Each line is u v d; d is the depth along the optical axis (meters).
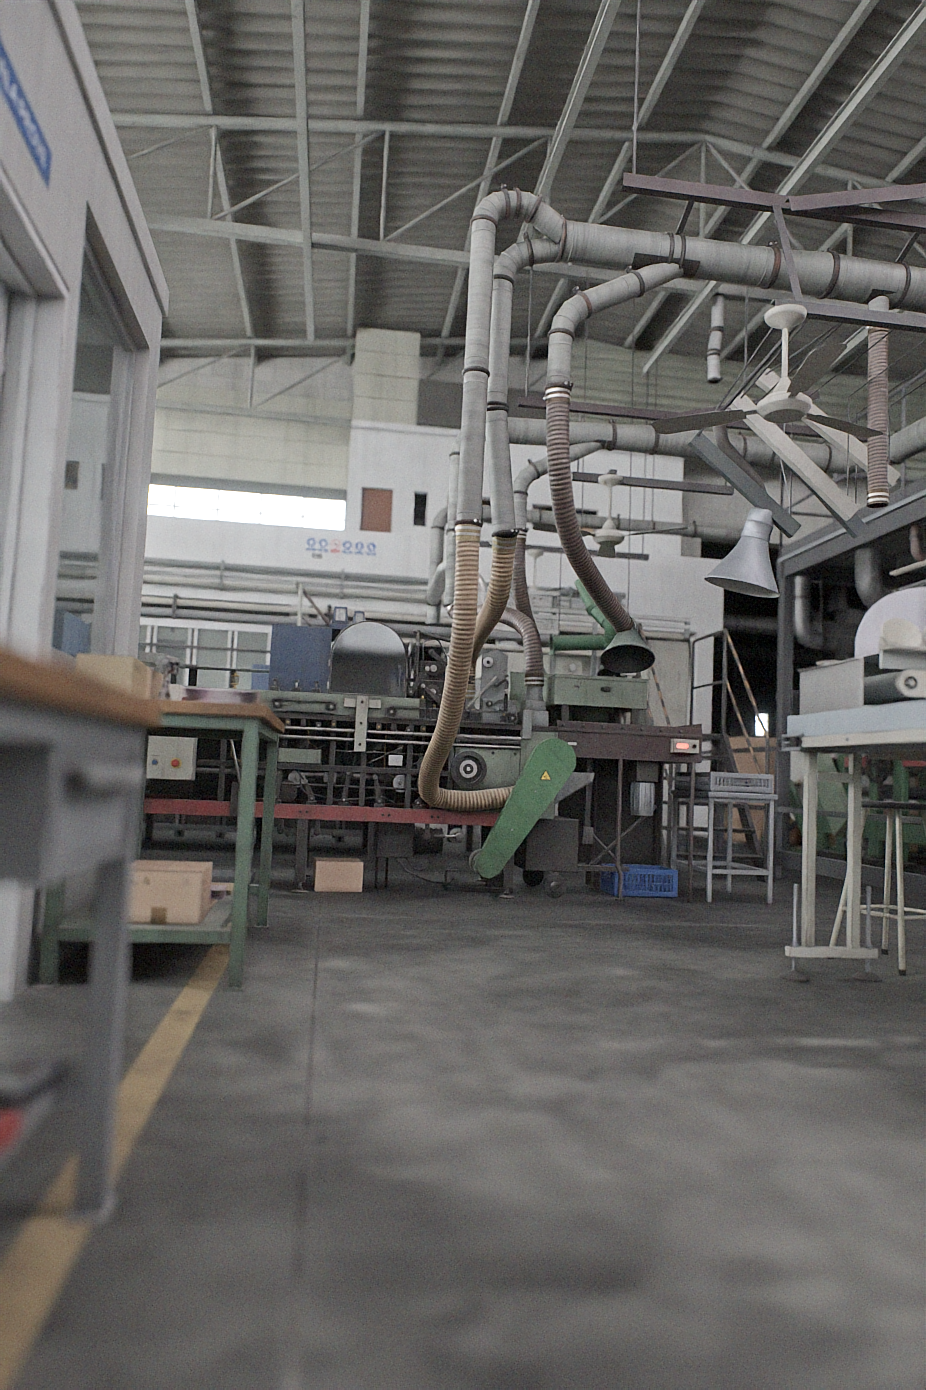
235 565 9.892
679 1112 1.966
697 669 10.719
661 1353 1.127
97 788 1.256
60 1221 1.383
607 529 6.635
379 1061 2.224
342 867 5.341
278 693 5.258
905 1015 2.928
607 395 11.778
